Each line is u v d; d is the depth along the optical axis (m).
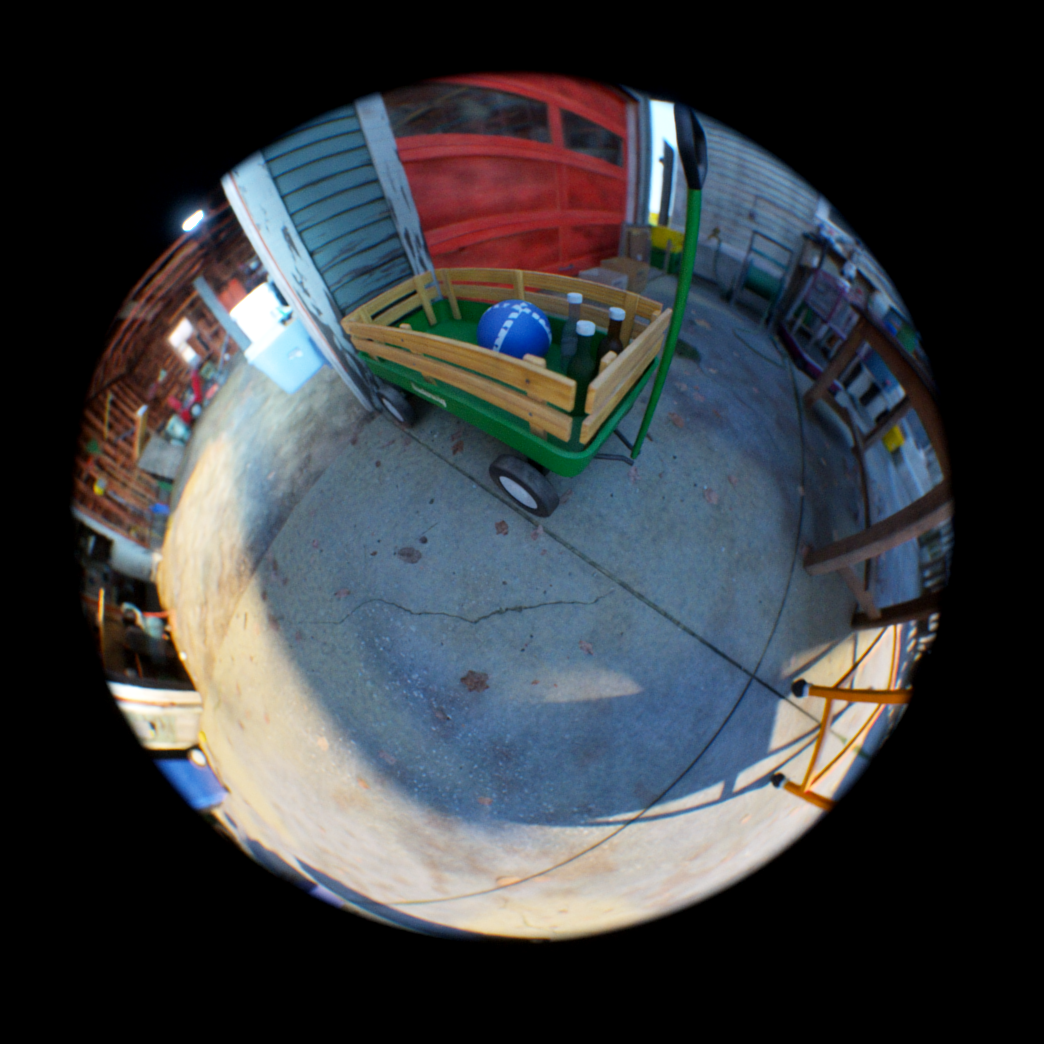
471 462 0.814
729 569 0.575
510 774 0.429
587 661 0.548
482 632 0.608
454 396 0.495
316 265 0.377
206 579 0.778
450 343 0.351
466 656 0.586
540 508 0.613
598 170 0.612
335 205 0.242
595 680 0.525
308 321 0.517
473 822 0.343
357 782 0.398
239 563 0.785
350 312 0.599
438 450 0.851
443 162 0.318
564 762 0.433
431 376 0.494
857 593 0.290
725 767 0.302
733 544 0.601
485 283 1.038
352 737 0.482
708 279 1.527
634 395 0.447
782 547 0.557
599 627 0.579
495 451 0.820
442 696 0.544
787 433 0.723
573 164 0.526
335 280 0.467
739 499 0.651
